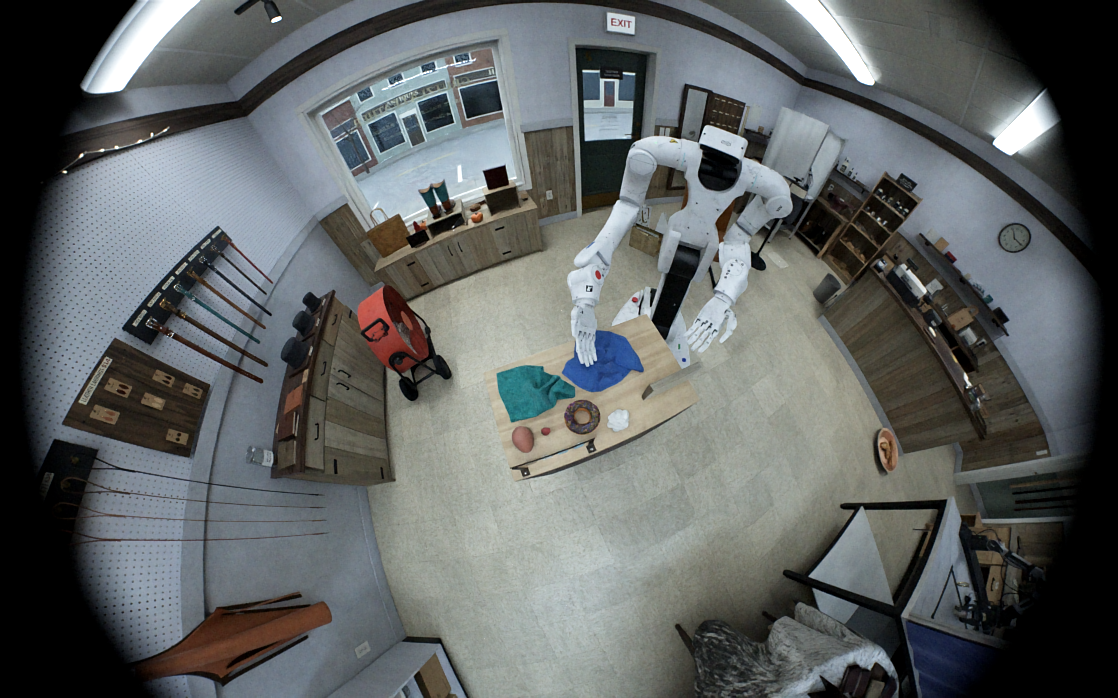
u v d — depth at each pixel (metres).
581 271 0.688
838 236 1.972
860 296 1.177
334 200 1.364
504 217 1.929
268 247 0.830
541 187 2.278
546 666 0.624
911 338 0.709
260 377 0.704
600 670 0.589
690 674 0.469
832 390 1.356
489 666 0.606
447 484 1.342
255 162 0.562
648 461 1.360
